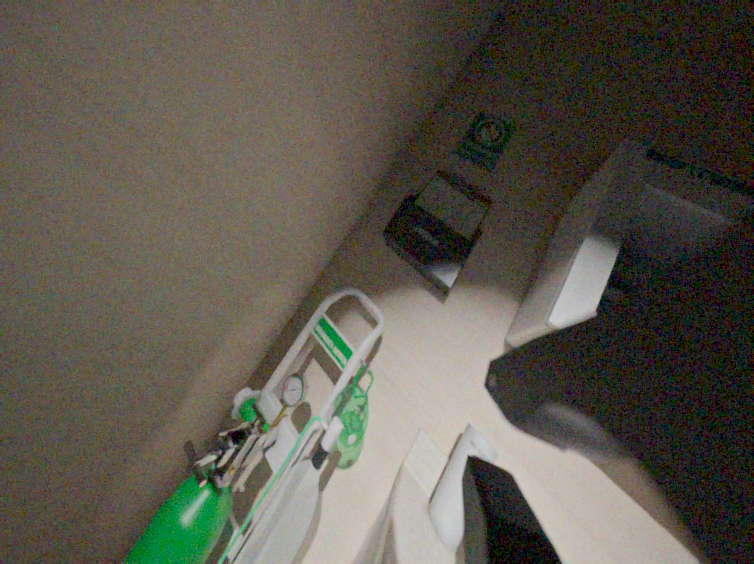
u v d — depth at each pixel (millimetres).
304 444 424
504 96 779
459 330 561
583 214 442
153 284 338
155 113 264
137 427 418
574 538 406
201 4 256
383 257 670
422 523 352
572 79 744
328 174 536
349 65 452
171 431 487
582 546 401
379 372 567
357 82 487
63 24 196
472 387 515
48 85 203
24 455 302
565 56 783
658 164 388
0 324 238
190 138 299
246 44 304
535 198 634
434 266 555
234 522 414
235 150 350
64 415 319
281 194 453
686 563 372
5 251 222
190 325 416
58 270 255
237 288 465
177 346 413
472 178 697
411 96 677
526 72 795
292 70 367
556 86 748
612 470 425
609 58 741
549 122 707
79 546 427
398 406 533
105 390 347
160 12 235
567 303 347
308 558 474
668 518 391
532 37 846
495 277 585
